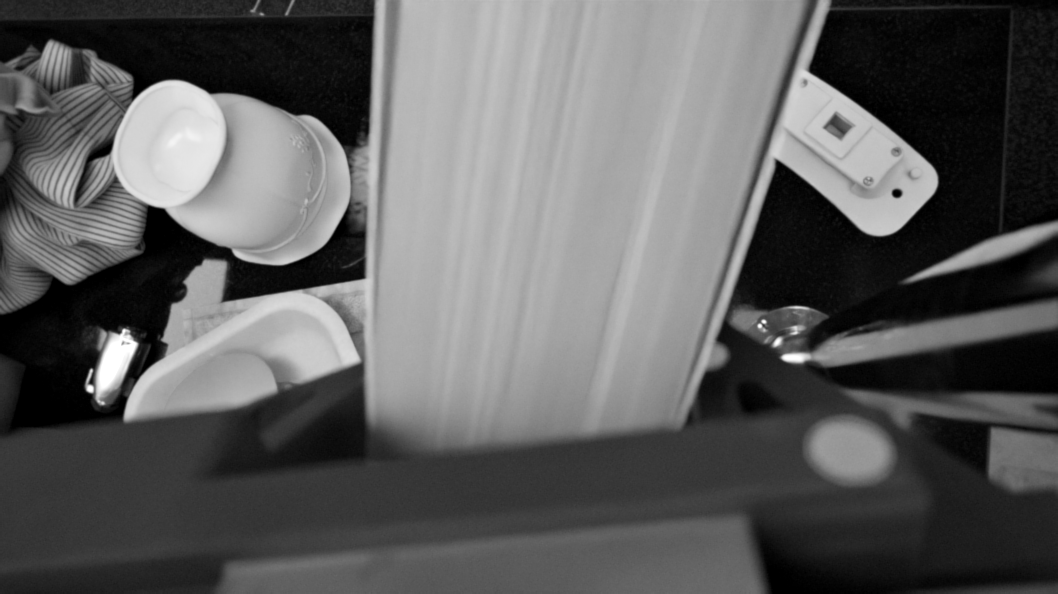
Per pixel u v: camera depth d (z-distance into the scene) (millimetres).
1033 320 93
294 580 56
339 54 676
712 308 84
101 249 687
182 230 697
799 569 55
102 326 707
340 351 597
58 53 674
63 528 62
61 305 723
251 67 699
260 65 697
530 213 80
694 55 75
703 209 76
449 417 88
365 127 660
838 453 51
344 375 105
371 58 667
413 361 87
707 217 77
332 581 55
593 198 78
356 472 60
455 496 55
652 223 78
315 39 684
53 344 720
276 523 57
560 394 85
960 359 123
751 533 52
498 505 54
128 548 58
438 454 59
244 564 58
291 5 1756
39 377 719
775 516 51
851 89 556
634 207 78
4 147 600
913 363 153
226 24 713
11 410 669
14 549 61
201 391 620
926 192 530
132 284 704
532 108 77
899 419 520
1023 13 1365
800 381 91
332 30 681
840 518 51
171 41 727
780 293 551
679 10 72
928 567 68
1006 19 534
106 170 632
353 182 656
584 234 80
